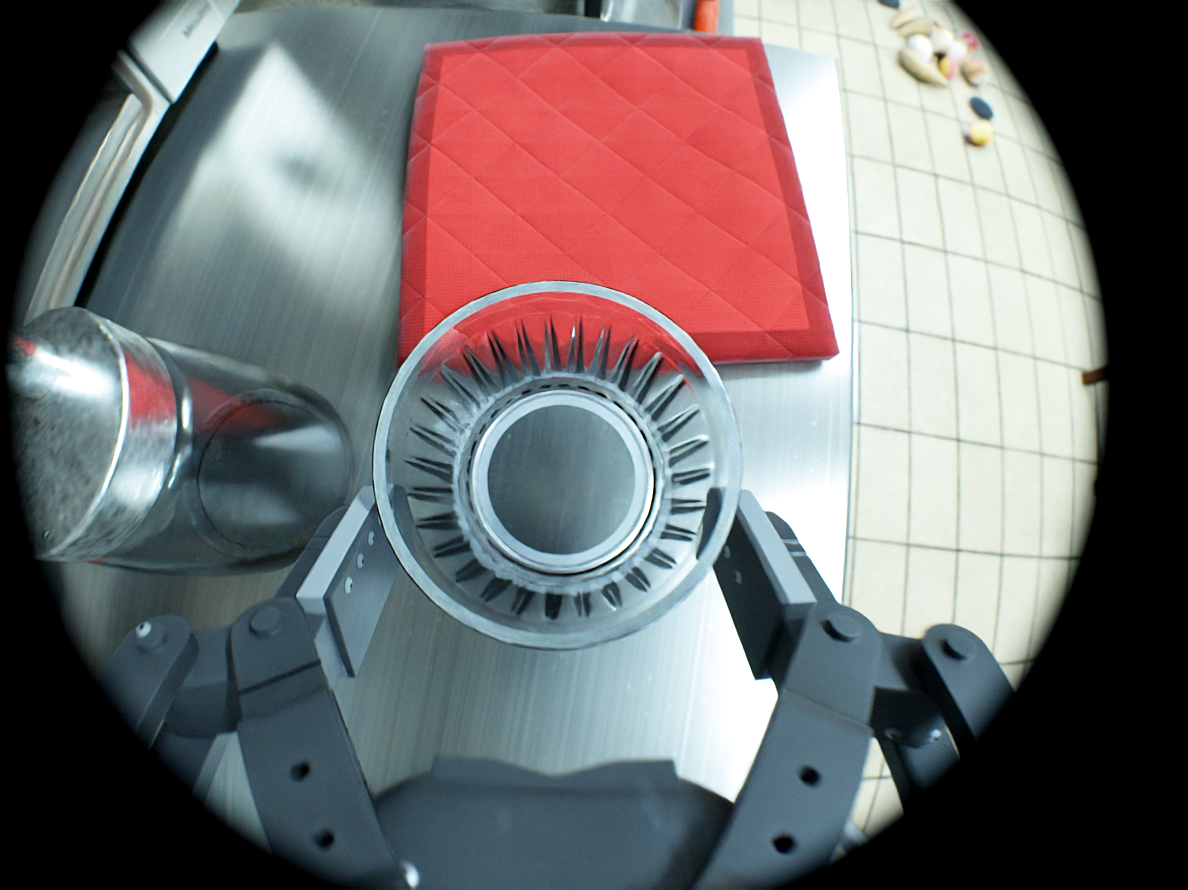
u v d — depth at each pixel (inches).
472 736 6.50
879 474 39.70
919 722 2.63
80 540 3.42
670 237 8.16
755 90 8.79
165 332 8.28
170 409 4.15
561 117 8.90
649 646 6.77
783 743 2.03
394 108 9.44
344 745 2.02
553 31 9.90
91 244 7.75
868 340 42.86
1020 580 36.65
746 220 8.07
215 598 7.05
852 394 7.68
